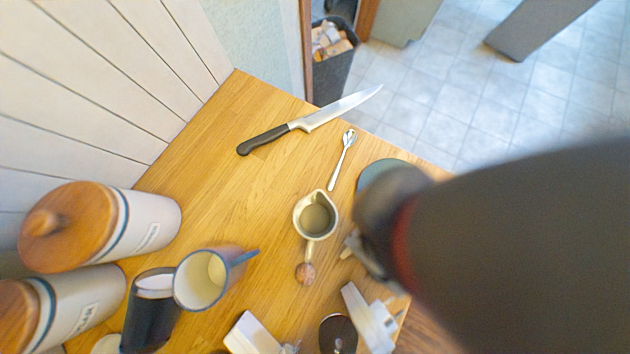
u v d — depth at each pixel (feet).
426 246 0.244
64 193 0.855
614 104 4.932
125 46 0.947
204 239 1.244
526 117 4.845
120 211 0.876
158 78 1.151
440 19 5.896
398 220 0.397
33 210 0.835
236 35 1.532
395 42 5.483
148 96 1.152
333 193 1.325
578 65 5.316
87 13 0.791
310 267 1.108
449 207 0.230
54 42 0.754
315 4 6.152
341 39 3.672
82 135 0.970
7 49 0.673
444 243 0.213
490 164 0.228
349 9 6.068
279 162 1.397
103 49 0.884
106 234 0.809
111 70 0.945
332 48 3.631
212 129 1.484
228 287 0.916
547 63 5.348
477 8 6.022
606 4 6.015
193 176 1.372
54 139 0.888
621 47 5.492
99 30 0.844
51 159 0.912
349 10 6.055
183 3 1.074
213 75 1.488
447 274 0.201
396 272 0.389
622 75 5.200
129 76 1.021
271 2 1.686
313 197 1.108
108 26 0.862
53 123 0.860
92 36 0.834
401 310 0.838
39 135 0.841
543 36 4.668
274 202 1.311
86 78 0.882
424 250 0.246
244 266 1.120
